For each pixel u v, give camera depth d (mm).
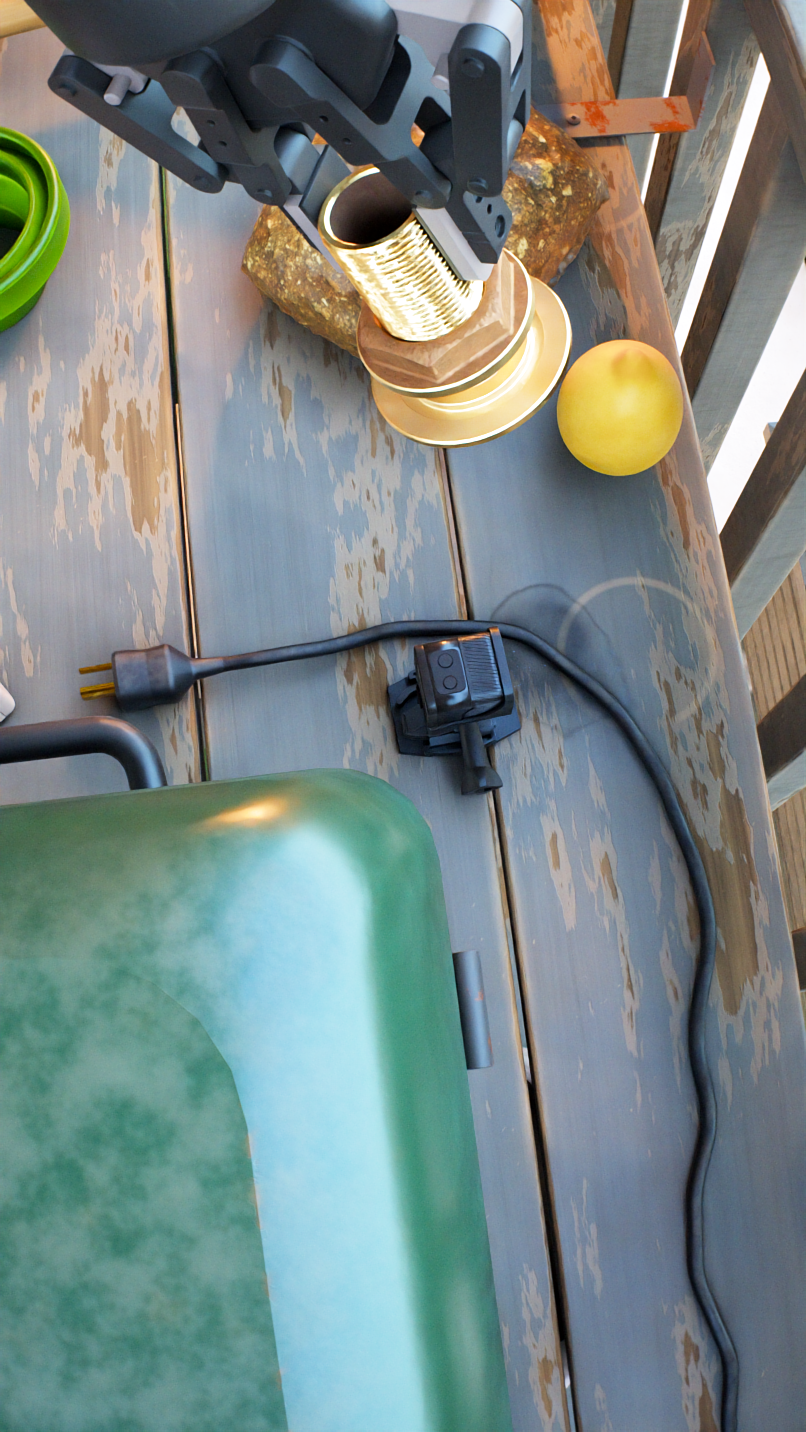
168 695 633
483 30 275
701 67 695
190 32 264
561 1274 582
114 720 506
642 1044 608
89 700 654
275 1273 339
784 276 718
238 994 361
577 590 664
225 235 719
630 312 703
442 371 397
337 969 367
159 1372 332
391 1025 375
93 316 708
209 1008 358
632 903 625
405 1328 346
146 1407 329
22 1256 340
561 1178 593
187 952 363
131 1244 341
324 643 646
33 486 683
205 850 376
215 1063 354
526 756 643
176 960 362
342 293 646
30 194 656
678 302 974
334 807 399
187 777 643
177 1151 348
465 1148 407
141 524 677
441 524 673
